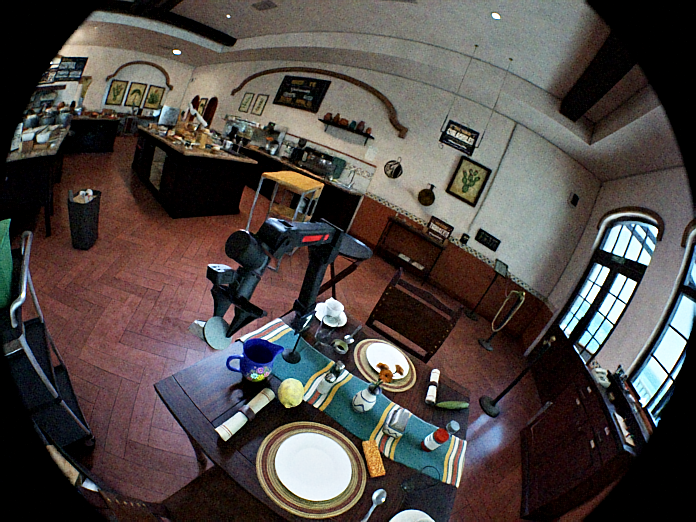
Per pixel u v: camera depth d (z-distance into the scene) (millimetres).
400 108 4106
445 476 510
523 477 1050
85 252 1362
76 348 754
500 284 3872
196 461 743
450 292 4332
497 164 3532
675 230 614
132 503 148
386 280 3775
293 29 3699
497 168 3548
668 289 652
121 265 1556
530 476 983
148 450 635
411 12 2113
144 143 3142
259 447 457
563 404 1268
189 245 2356
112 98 4698
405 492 444
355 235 5027
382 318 1388
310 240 631
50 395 251
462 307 1215
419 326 1319
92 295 1129
